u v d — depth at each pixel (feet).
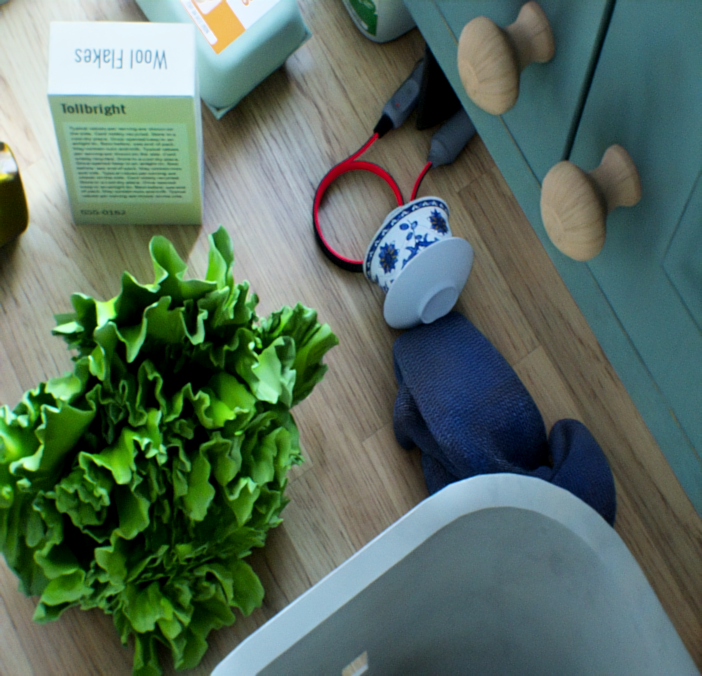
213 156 4.375
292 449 3.966
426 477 4.039
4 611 3.945
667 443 2.304
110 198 4.176
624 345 2.303
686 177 1.940
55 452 3.647
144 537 3.808
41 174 4.330
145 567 3.753
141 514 3.599
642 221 2.093
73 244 4.269
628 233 2.144
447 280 4.055
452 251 4.034
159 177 4.095
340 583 3.197
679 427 2.248
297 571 4.014
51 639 3.928
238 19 4.249
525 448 3.919
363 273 4.287
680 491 4.136
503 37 2.078
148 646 3.919
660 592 4.047
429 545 3.262
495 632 3.614
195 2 4.259
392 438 4.140
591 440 3.997
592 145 2.138
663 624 3.207
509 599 3.510
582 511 3.273
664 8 1.832
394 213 4.057
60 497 3.618
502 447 3.889
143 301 3.720
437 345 4.047
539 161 2.316
